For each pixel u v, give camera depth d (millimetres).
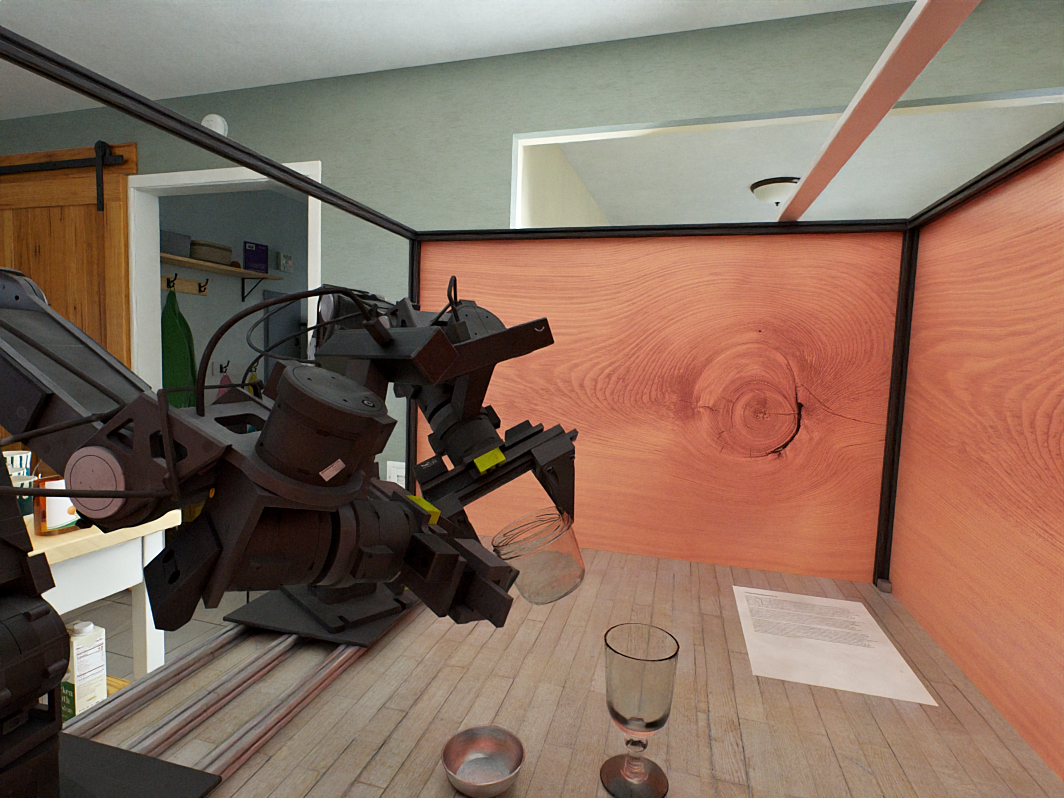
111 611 2646
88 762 498
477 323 544
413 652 748
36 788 406
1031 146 630
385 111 2301
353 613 776
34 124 2893
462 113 2204
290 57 2216
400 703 639
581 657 750
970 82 1715
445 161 2238
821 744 595
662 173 3436
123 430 321
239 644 753
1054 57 1651
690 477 1117
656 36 1973
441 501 530
